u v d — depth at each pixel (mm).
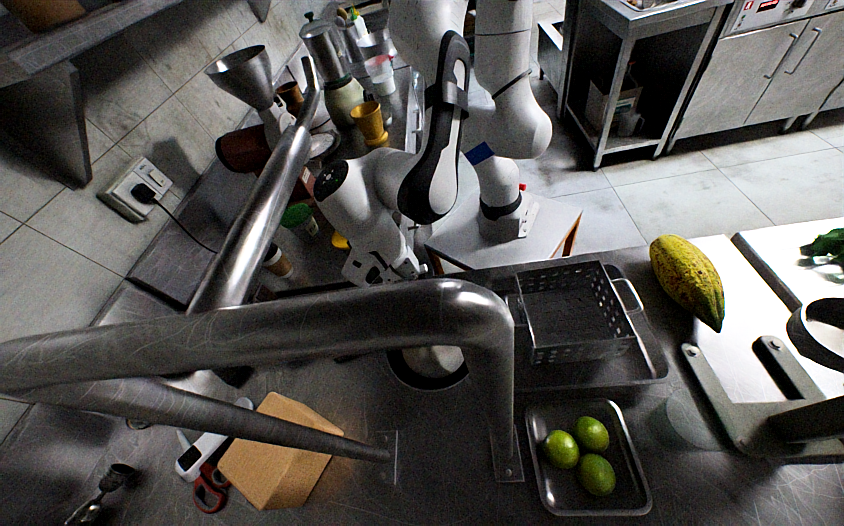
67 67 508
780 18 1347
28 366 112
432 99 396
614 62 2129
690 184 1771
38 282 608
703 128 1758
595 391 508
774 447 408
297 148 181
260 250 136
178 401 188
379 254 504
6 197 582
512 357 116
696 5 1306
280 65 1593
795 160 1707
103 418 653
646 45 1917
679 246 545
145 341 103
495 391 137
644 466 437
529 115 624
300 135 188
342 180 410
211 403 211
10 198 587
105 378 113
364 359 639
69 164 648
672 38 1688
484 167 761
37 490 548
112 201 735
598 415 485
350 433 556
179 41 1011
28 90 529
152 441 634
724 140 1919
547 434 485
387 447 522
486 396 148
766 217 1538
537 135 630
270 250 759
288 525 491
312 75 225
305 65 223
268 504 427
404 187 417
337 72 1184
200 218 958
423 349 503
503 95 610
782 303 524
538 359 495
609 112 1690
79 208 688
